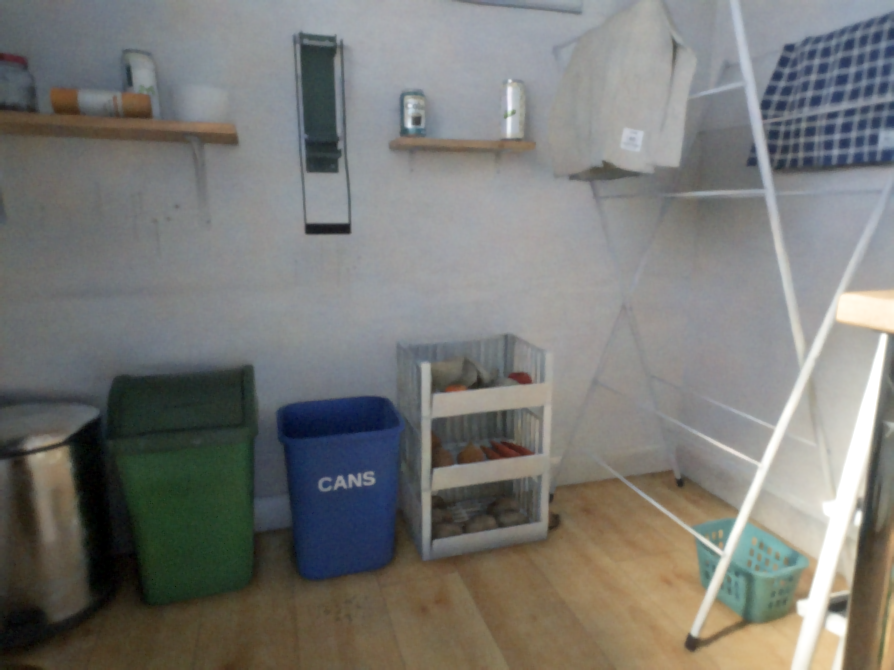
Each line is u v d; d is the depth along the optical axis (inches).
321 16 55.14
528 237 65.47
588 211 67.03
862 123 50.07
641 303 71.47
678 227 70.94
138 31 51.24
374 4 56.29
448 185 61.68
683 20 65.97
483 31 59.75
